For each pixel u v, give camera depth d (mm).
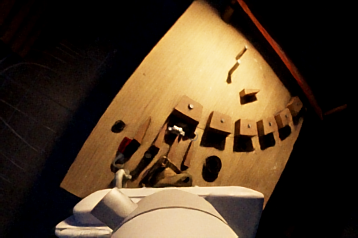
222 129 473
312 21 1540
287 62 462
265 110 557
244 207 105
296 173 1723
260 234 1672
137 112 436
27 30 761
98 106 1075
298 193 1781
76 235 88
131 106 430
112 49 1033
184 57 448
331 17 623
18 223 1018
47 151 1021
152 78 433
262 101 549
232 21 473
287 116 538
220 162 511
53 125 1008
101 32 990
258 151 570
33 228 1055
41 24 799
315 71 1656
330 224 1342
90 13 947
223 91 499
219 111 505
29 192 1019
